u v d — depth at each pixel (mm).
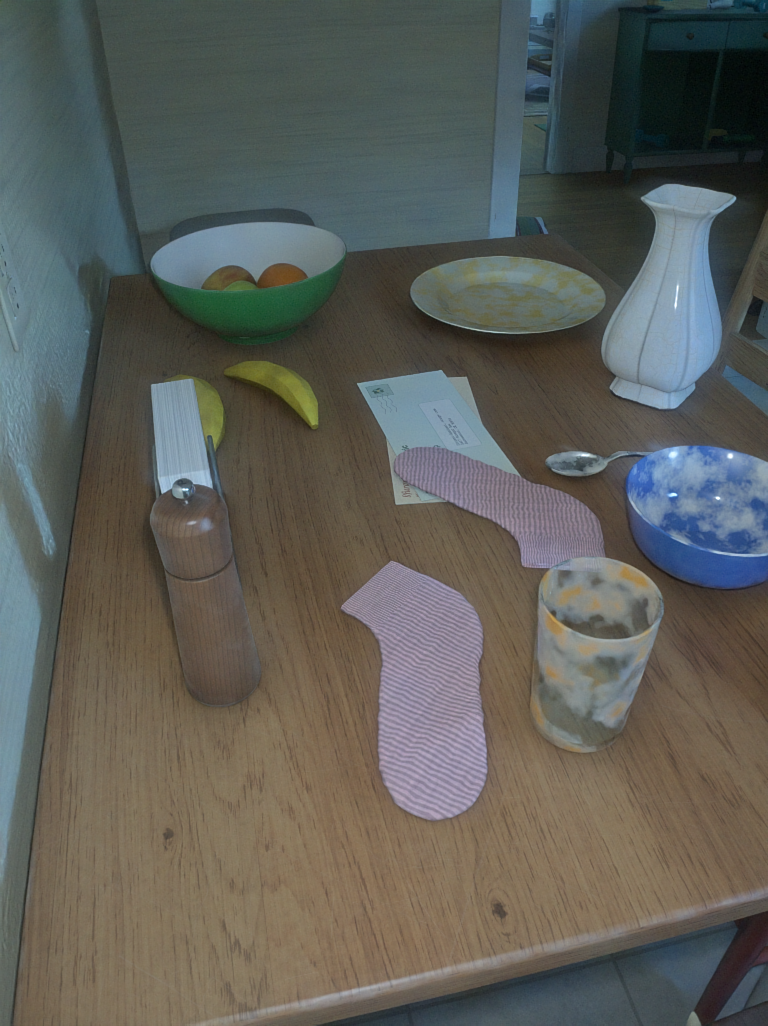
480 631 623
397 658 603
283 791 520
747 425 858
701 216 759
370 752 543
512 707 570
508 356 994
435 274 1155
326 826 500
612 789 515
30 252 805
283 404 913
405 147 2020
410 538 721
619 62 3950
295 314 976
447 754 532
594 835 490
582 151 4255
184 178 1954
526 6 1860
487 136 2045
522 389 928
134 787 524
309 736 554
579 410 889
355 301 1137
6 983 457
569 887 464
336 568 691
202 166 1946
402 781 517
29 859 536
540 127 5171
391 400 911
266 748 547
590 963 1129
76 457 895
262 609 654
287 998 419
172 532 481
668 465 708
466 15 1862
